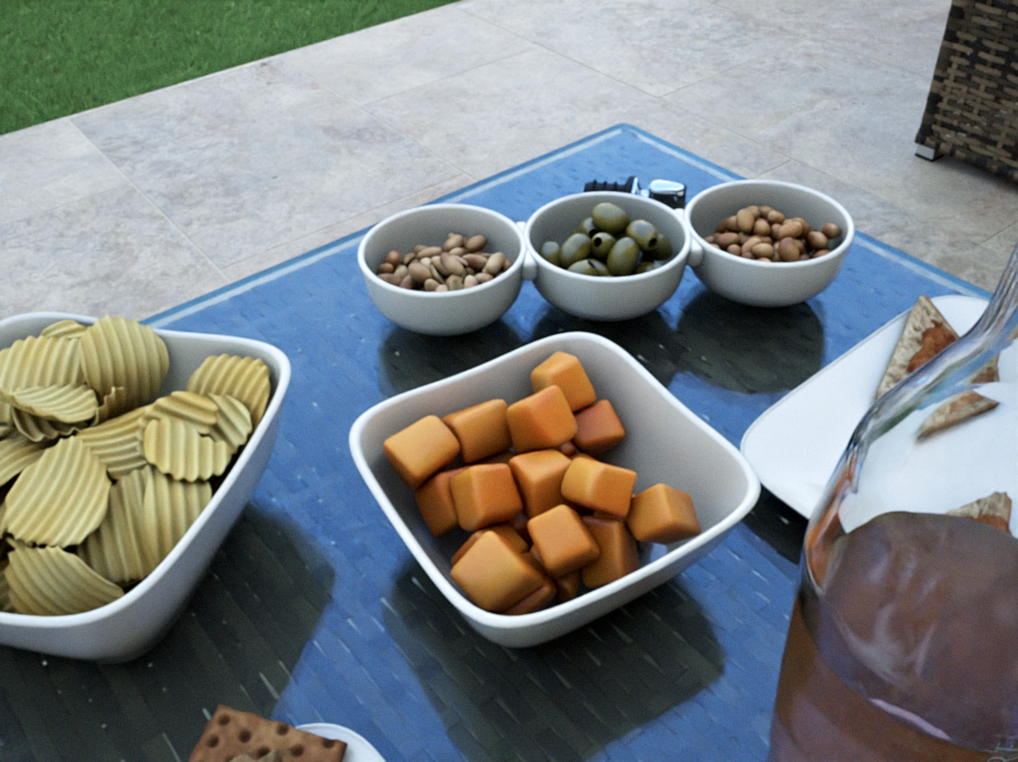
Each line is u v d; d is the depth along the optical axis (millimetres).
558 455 416
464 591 368
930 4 1973
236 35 1983
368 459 417
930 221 1346
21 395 430
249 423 421
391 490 429
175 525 390
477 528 401
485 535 373
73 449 400
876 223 1344
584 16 1984
